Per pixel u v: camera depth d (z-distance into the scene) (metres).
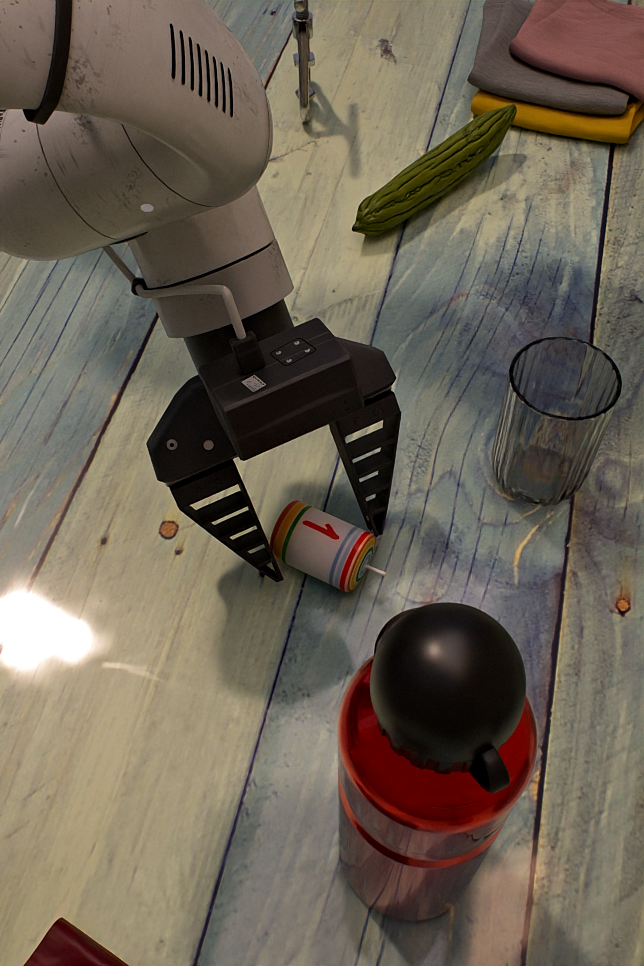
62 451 0.641
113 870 0.485
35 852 0.491
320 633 0.559
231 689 0.540
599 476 0.619
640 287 0.718
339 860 0.485
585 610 0.563
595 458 0.627
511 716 0.278
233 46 0.360
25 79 0.284
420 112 0.853
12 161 0.376
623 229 0.756
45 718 0.533
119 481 0.626
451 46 0.913
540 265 0.735
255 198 0.470
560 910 0.469
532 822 0.494
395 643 0.283
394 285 0.726
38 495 0.621
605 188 0.786
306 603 0.570
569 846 0.486
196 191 0.370
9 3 0.275
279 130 0.843
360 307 0.714
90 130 0.360
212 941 0.465
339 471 0.626
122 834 0.495
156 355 0.690
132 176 0.365
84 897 0.478
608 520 0.599
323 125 0.846
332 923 0.468
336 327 0.702
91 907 0.475
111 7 0.294
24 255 0.411
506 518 0.602
